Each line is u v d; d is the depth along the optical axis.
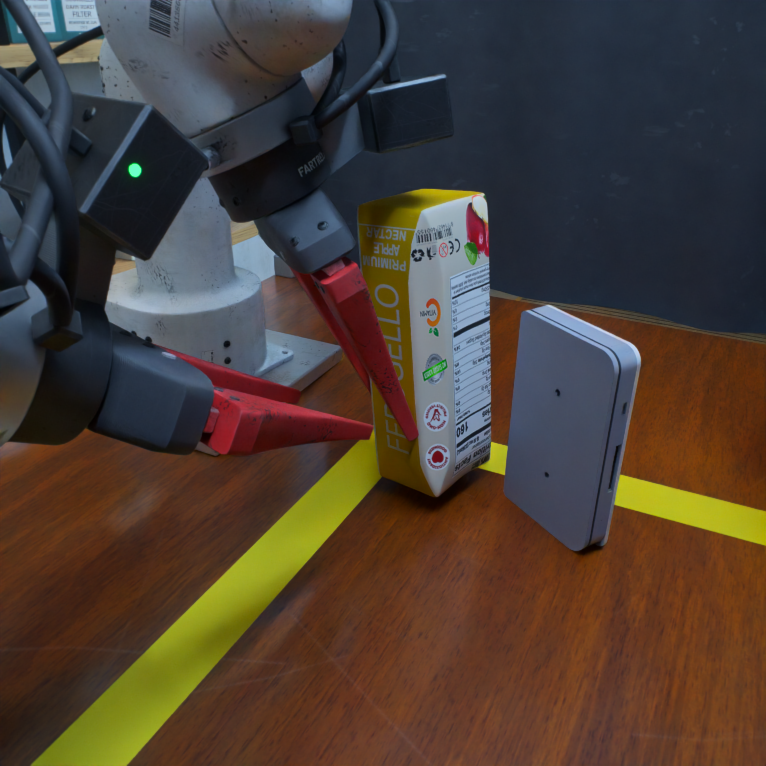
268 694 0.357
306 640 0.388
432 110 0.381
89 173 0.245
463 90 0.789
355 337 0.393
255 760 0.326
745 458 0.547
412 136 0.382
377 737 0.336
